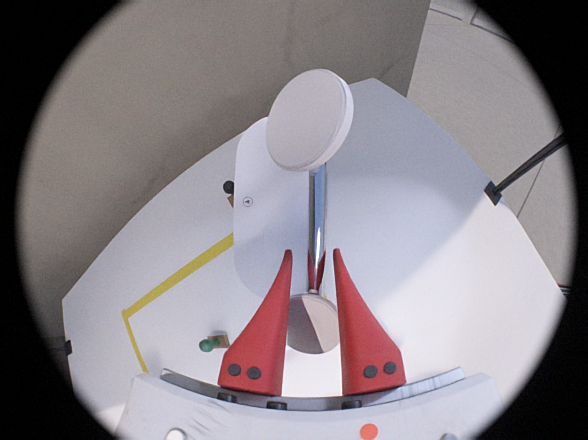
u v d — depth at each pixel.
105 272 0.462
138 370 0.332
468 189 0.393
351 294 0.076
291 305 0.099
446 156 0.436
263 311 0.071
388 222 0.400
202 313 0.384
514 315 0.252
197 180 0.512
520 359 0.206
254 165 0.165
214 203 0.475
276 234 0.168
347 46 0.537
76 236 0.481
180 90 0.420
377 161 0.455
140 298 0.412
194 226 0.462
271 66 0.513
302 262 0.169
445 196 0.398
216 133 0.638
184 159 0.642
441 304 0.318
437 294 0.328
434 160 0.436
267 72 0.528
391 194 0.421
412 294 0.340
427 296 0.332
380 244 0.387
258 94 0.592
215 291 0.399
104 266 0.471
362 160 0.461
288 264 0.098
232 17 0.304
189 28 0.276
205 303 0.391
